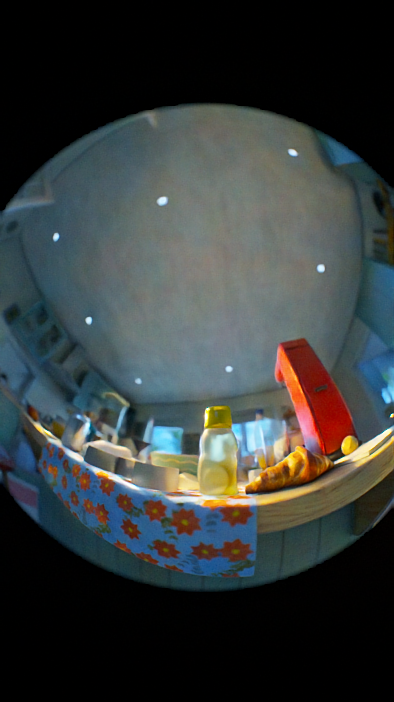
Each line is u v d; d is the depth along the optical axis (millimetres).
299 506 58
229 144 342
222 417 223
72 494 72
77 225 777
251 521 59
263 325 1656
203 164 545
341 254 936
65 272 1123
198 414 2630
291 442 263
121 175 515
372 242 571
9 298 608
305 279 1231
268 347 1880
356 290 1164
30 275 935
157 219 924
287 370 435
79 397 1670
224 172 604
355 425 1355
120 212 817
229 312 1565
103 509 68
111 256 1116
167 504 87
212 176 642
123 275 1271
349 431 192
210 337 1800
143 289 1392
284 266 1178
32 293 1057
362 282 875
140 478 134
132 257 1153
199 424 2460
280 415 2147
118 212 812
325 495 54
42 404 1107
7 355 655
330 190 457
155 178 623
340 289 1217
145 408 3022
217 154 452
